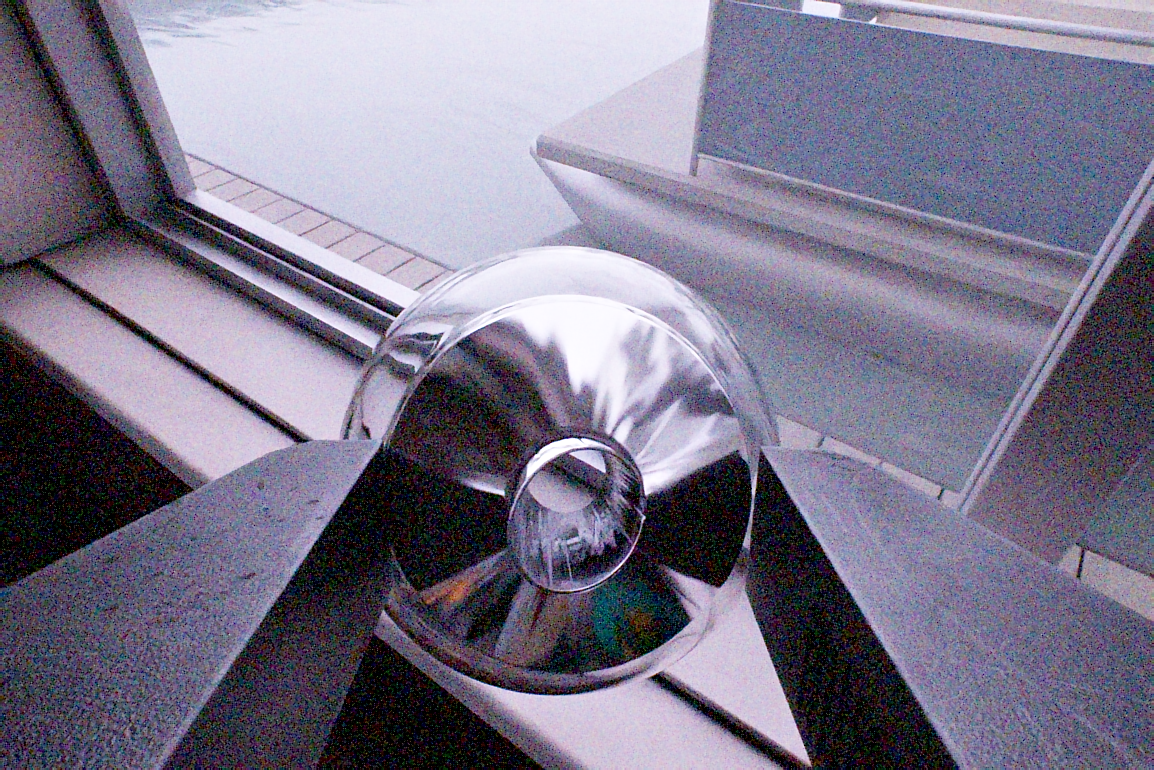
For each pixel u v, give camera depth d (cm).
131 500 68.3
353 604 9.0
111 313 38.0
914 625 6.4
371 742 45.4
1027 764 5.0
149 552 7.3
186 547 7.4
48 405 66.9
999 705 5.5
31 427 82.3
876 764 6.3
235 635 6.1
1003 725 5.3
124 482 65.0
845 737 7.0
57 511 83.4
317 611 7.7
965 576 7.2
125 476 63.0
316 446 10.0
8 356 64.9
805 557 8.2
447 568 9.6
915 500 8.9
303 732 7.3
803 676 8.1
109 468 65.8
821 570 7.7
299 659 7.2
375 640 42.0
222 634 6.1
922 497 8.9
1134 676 5.9
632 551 7.8
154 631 6.1
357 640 9.2
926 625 6.4
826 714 7.4
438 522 9.5
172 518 8.0
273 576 6.9
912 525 8.2
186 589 6.7
